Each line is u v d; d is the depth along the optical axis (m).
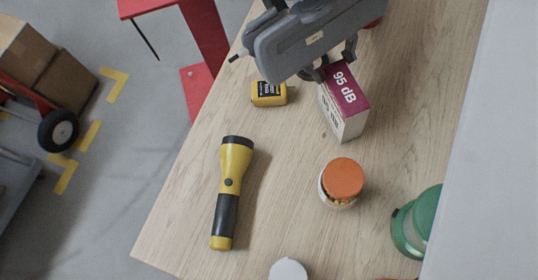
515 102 0.345
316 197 0.589
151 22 1.860
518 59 0.360
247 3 1.854
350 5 0.480
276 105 0.646
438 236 0.309
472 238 0.306
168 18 1.860
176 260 0.572
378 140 0.614
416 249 0.502
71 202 1.564
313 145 0.620
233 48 0.698
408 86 0.644
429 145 0.605
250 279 0.554
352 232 0.567
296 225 0.577
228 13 1.842
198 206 0.599
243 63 0.685
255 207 0.591
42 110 1.511
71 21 1.902
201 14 1.082
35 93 1.449
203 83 1.700
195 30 1.136
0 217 1.386
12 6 1.967
